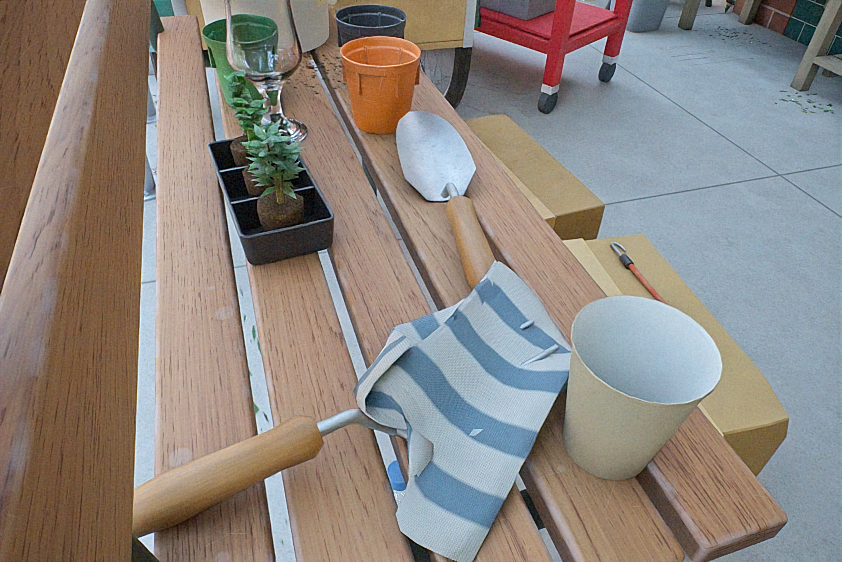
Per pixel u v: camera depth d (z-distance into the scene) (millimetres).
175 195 578
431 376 367
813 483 883
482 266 468
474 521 333
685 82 2022
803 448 929
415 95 773
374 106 661
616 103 1873
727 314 1154
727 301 1183
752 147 1683
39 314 207
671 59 2181
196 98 742
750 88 2003
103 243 282
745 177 1554
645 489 381
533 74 2026
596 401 318
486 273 464
